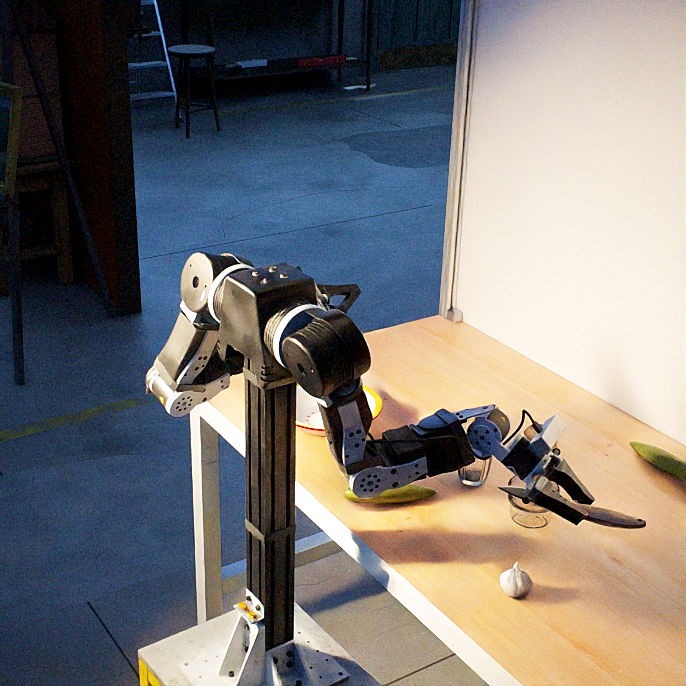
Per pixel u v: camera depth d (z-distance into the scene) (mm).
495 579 1776
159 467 3469
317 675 1946
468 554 1836
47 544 3082
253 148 6974
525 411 1669
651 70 2057
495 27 2393
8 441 3591
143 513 3234
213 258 1737
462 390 2379
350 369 1532
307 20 8684
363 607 2870
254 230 5548
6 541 3090
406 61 9359
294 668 1943
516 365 2499
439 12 9369
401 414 2273
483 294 2627
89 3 4122
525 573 1731
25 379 3994
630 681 1569
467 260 2651
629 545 1872
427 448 1671
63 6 4360
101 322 4470
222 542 3115
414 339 2612
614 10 2102
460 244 2661
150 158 6699
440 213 5879
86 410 3793
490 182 2517
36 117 4498
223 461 3514
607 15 2119
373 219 5757
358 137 7295
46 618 2796
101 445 3584
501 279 2558
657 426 2238
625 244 2206
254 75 7997
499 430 1689
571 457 2133
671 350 2163
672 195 2079
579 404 2334
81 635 2741
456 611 1700
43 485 3357
